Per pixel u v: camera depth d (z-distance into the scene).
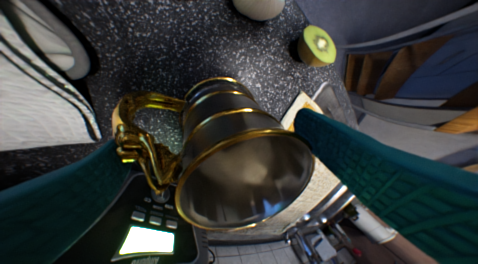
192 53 0.128
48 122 0.098
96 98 0.113
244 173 0.136
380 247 0.822
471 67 1.092
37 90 0.082
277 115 0.196
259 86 0.168
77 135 0.107
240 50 0.141
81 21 0.088
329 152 0.053
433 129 0.534
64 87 0.090
